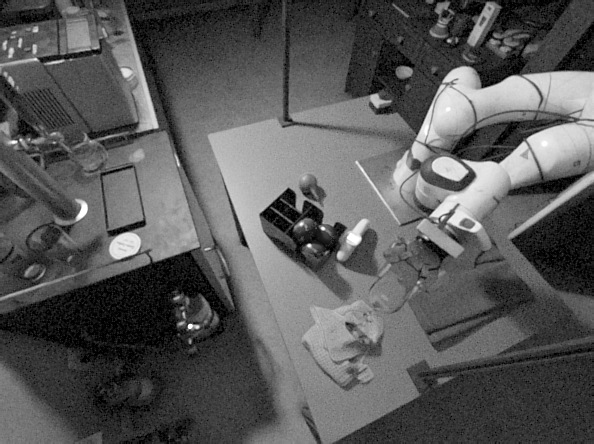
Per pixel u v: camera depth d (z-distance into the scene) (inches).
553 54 61.40
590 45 57.67
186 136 97.64
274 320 67.76
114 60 45.09
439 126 30.54
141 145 47.02
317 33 135.46
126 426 54.34
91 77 39.90
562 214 51.46
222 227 80.07
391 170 44.48
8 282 34.75
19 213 39.68
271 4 148.59
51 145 45.24
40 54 36.28
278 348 64.67
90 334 46.22
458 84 30.89
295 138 47.81
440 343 32.09
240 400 59.33
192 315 42.90
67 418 41.45
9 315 33.69
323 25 139.51
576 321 70.29
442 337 31.54
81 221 39.39
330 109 51.94
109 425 50.36
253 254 36.78
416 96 78.77
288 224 35.79
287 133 48.35
